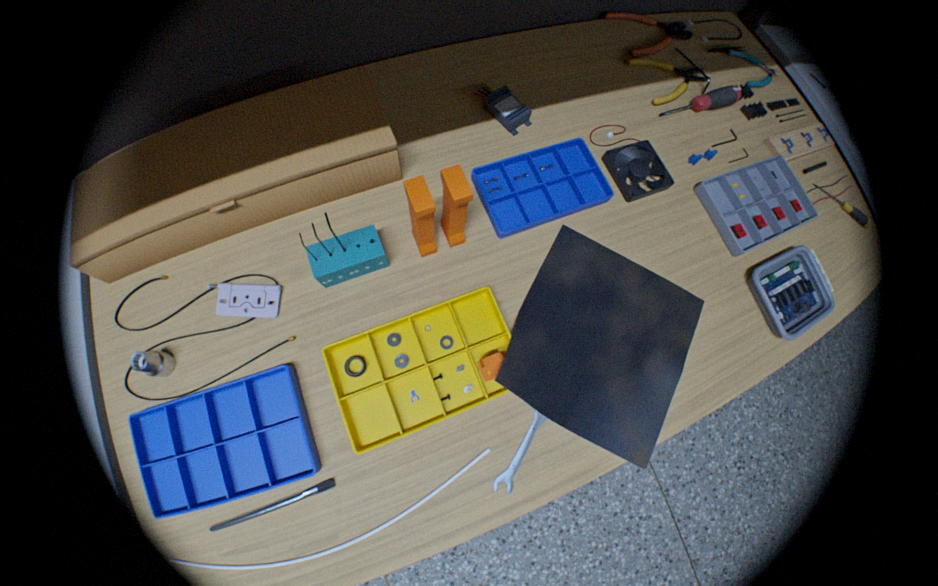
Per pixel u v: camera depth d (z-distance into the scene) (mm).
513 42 560
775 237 473
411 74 522
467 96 518
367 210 452
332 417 380
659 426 405
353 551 343
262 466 355
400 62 527
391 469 370
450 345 404
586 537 1031
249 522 340
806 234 508
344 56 504
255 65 455
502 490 374
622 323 437
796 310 460
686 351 434
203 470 347
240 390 375
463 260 444
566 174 482
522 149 499
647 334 435
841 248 510
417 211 326
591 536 1033
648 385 418
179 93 436
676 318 445
